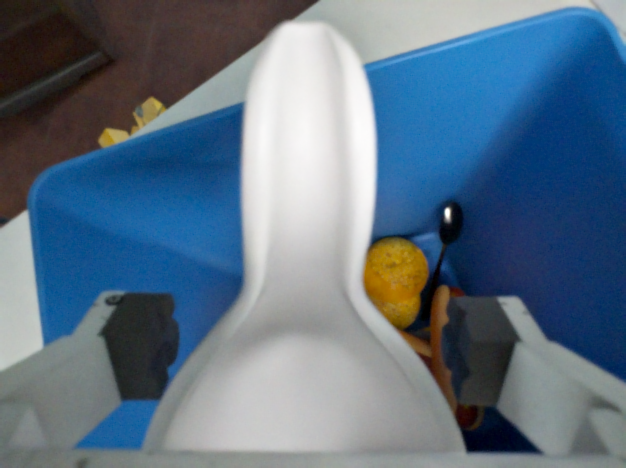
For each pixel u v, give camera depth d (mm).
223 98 598
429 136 262
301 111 51
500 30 179
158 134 189
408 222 457
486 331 90
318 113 51
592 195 217
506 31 179
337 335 105
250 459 56
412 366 90
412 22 583
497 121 263
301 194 56
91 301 214
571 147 222
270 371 112
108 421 203
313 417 114
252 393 111
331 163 53
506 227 332
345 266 66
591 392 76
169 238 308
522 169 280
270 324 102
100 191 221
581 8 176
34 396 77
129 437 215
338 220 58
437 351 416
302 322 105
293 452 58
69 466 54
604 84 185
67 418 85
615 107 183
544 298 302
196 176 235
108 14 1670
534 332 90
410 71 191
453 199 410
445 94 218
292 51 51
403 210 407
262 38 1576
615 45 173
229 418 108
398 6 589
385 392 104
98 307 95
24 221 603
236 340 99
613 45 173
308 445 113
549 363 82
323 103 51
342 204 55
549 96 226
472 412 377
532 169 267
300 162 53
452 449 90
